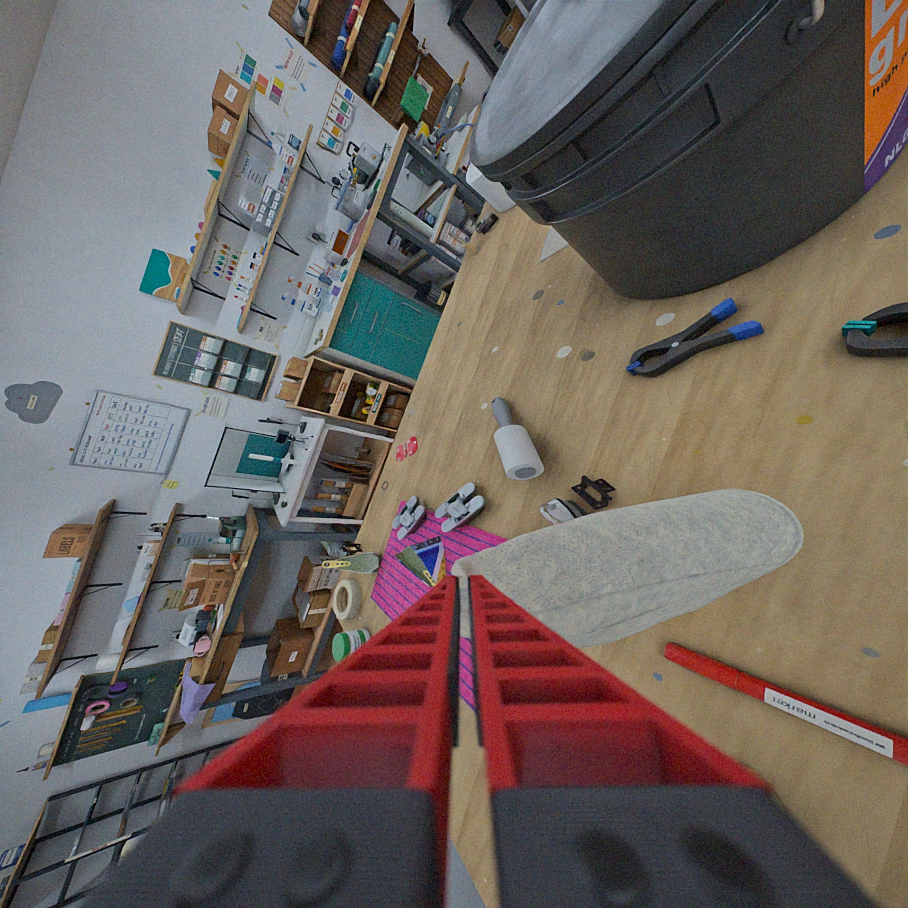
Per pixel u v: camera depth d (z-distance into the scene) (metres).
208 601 2.018
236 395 2.247
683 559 0.163
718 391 0.321
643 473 0.354
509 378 0.572
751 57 0.180
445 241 2.388
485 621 0.066
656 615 0.184
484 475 0.553
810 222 0.282
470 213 2.563
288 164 1.965
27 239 1.612
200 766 2.814
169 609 2.374
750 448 0.289
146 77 1.689
